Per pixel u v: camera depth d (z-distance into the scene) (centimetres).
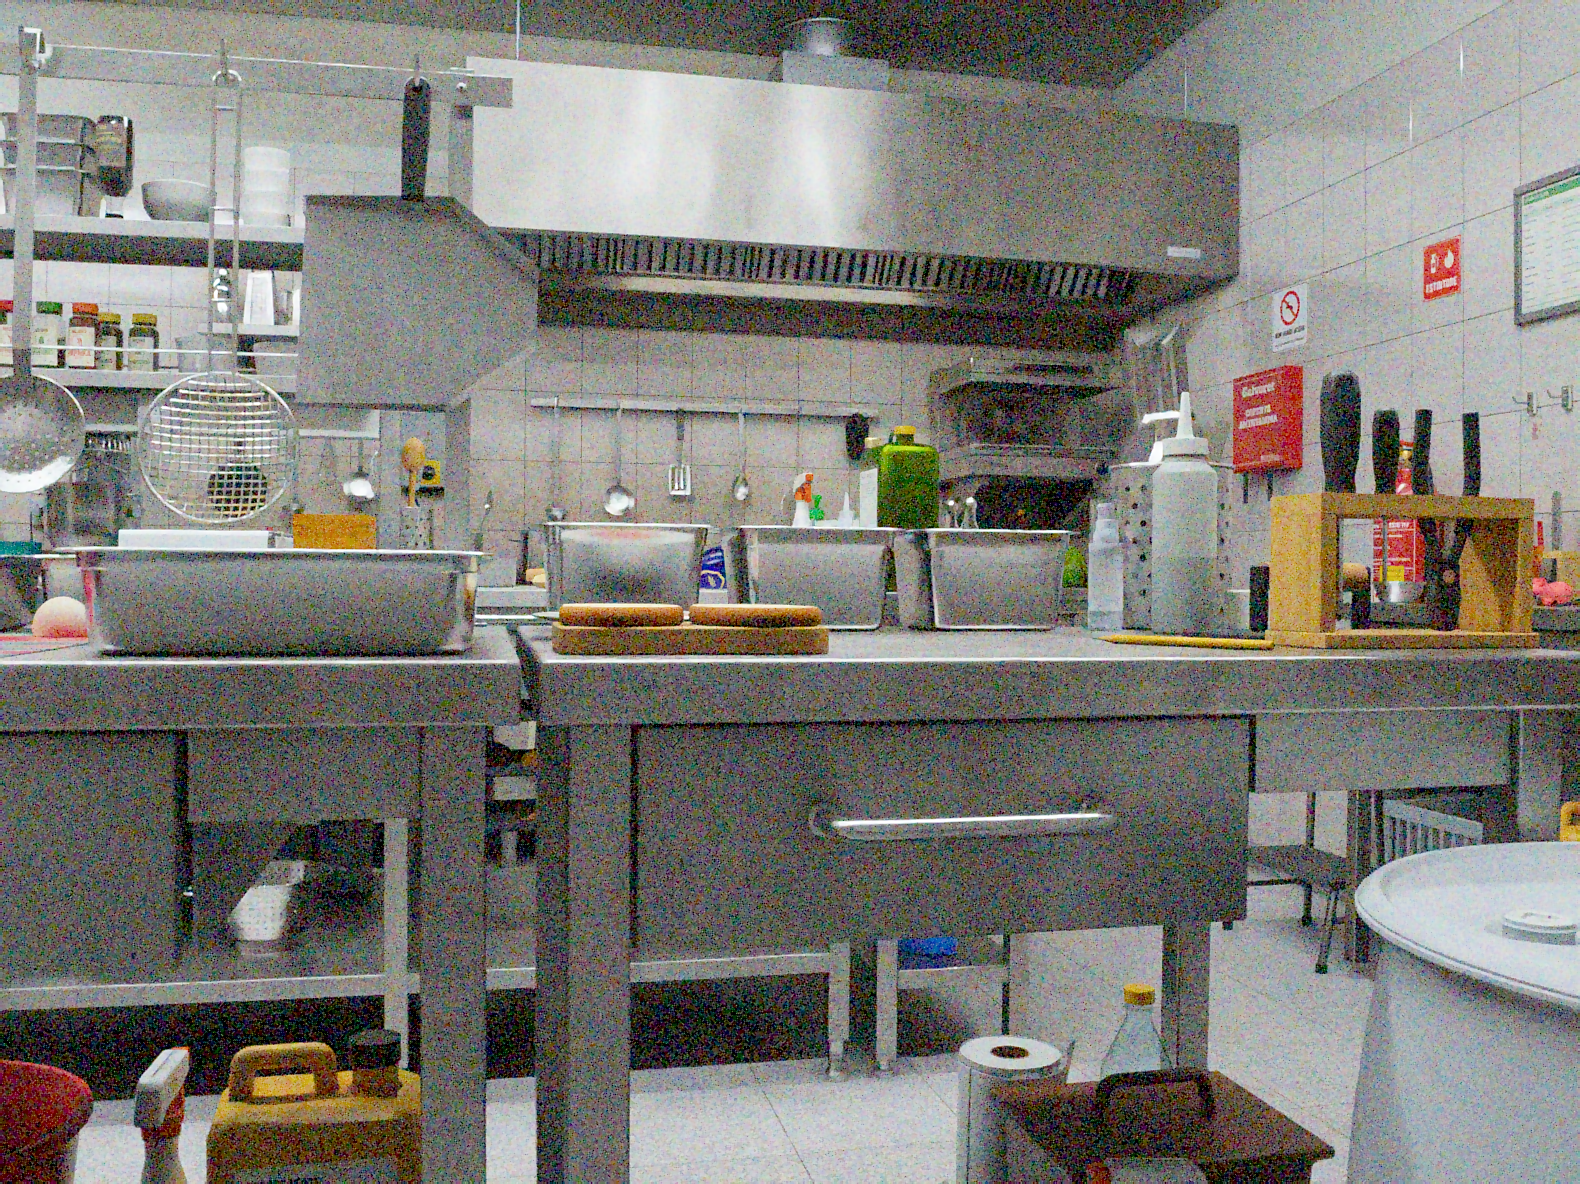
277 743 82.3
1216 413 464.4
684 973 243.0
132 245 263.0
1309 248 411.1
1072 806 93.0
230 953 243.1
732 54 509.1
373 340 128.4
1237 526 451.0
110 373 250.7
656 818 86.9
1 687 75.5
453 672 80.8
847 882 89.7
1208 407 469.6
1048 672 88.9
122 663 76.9
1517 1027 67.2
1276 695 92.6
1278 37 426.8
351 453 480.9
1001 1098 133.2
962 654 92.0
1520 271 323.3
